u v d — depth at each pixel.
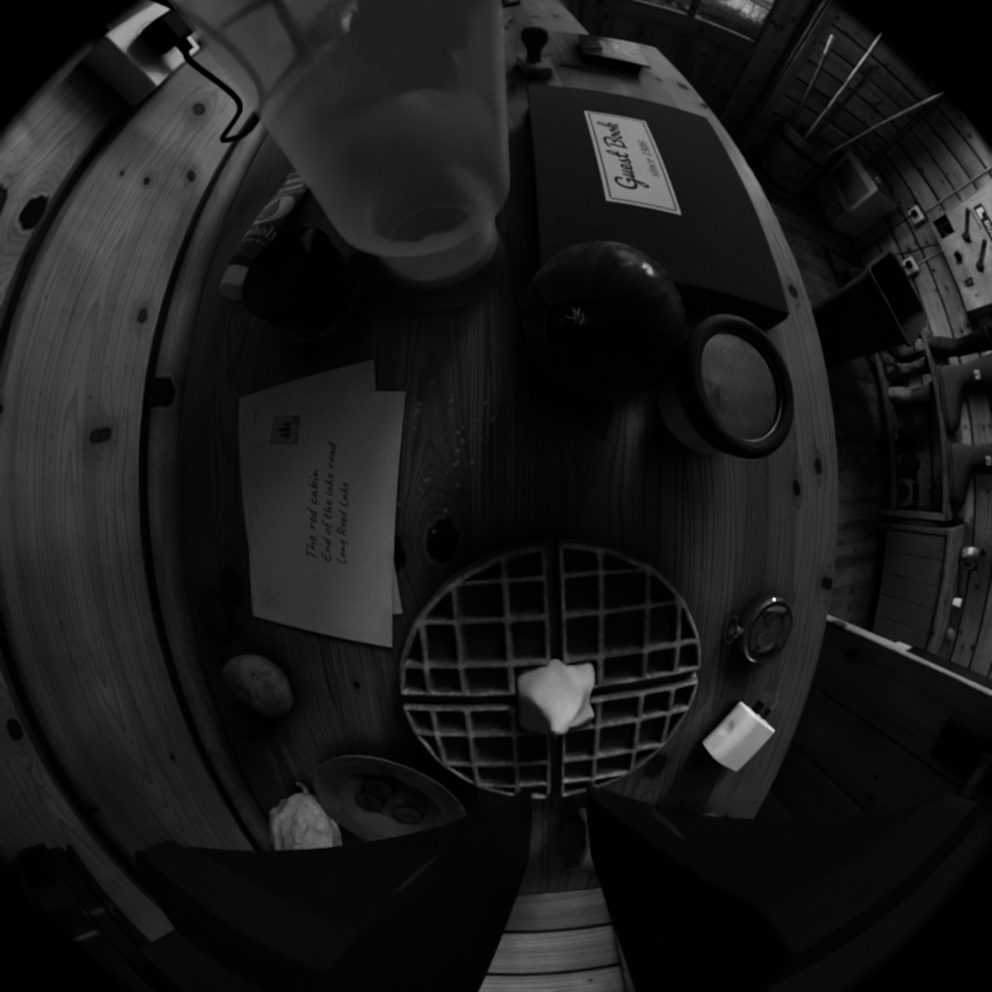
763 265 0.145
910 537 0.724
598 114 0.145
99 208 0.070
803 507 0.174
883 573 0.872
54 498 0.097
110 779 0.083
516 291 0.181
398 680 0.193
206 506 0.198
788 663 0.178
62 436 0.101
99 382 0.125
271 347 0.191
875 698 0.175
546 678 0.163
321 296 0.150
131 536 0.163
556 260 0.120
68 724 0.071
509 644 0.170
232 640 0.201
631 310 0.109
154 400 0.184
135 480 0.168
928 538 0.620
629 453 0.181
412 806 0.193
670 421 0.154
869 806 0.110
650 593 0.165
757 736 0.154
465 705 0.176
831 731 0.223
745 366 0.122
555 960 0.306
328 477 0.189
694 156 0.143
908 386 0.825
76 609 0.106
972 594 0.430
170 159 0.106
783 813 0.233
